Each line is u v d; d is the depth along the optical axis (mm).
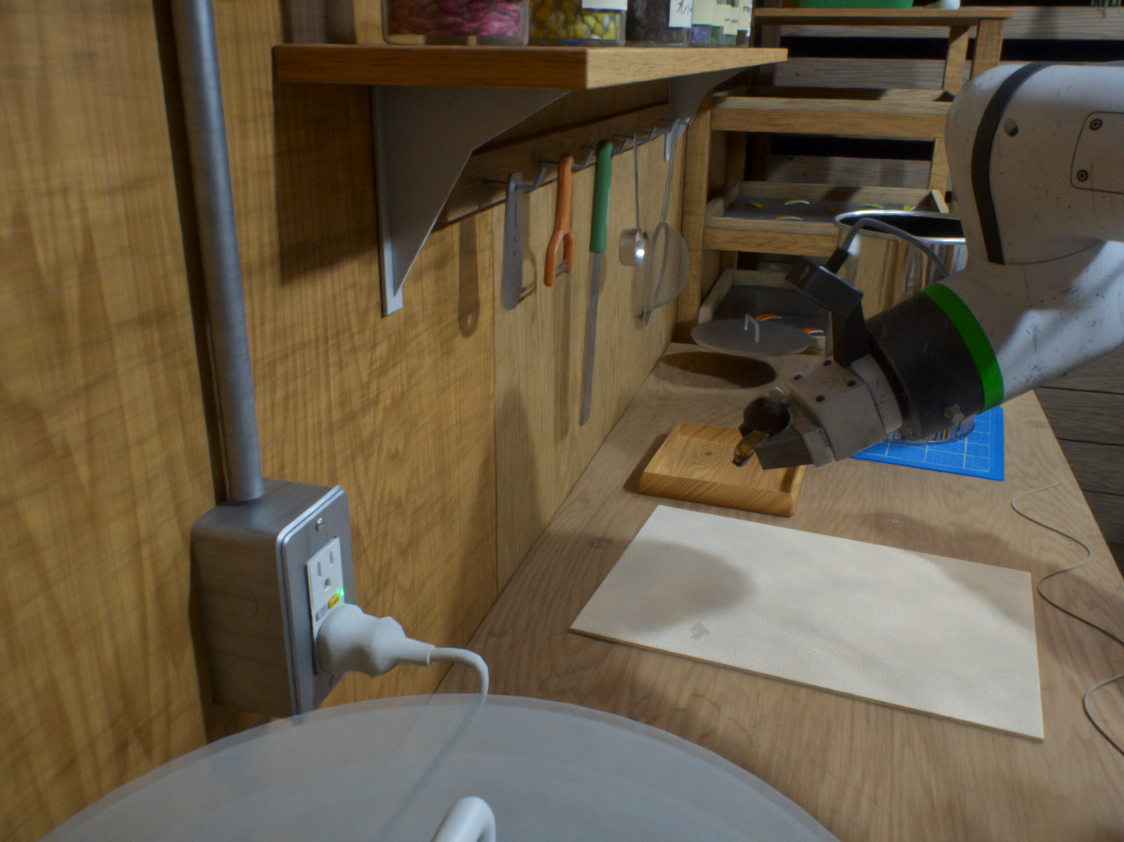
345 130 595
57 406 397
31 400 384
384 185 641
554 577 1031
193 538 492
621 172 1308
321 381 601
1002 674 874
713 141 2102
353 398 644
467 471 868
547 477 1125
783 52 1523
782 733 801
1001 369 696
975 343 692
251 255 515
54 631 410
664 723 811
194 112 438
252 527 488
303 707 515
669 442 1329
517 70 480
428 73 493
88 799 442
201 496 497
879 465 1319
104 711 445
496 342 903
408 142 632
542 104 600
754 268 2598
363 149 619
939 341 697
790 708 832
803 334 1682
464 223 795
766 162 2500
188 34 426
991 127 633
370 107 622
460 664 884
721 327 1717
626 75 546
